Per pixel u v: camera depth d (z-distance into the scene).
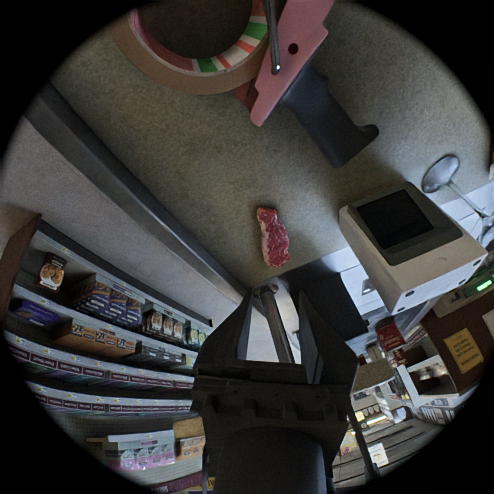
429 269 0.226
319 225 0.348
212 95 0.182
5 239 1.145
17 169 0.894
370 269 0.284
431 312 1.186
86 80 0.148
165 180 0.232
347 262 0.463
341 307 0.452
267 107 0.141
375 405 18.335
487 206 0.439
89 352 1.378
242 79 0.130
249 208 0.288
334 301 0.463
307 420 0.103
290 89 0.151
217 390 0.111
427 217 0.276
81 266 1.265
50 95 0.137
